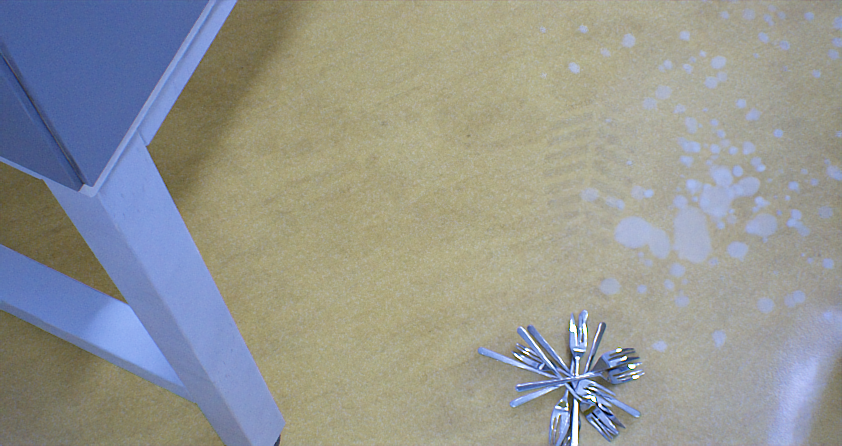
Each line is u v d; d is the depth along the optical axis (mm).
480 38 1780
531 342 1592
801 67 1746
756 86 1739
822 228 1668
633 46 1767
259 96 1764
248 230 1698
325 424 1607
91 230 1013
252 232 1697
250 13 1808
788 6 1778
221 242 1694
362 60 1776
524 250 1674
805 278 1646
